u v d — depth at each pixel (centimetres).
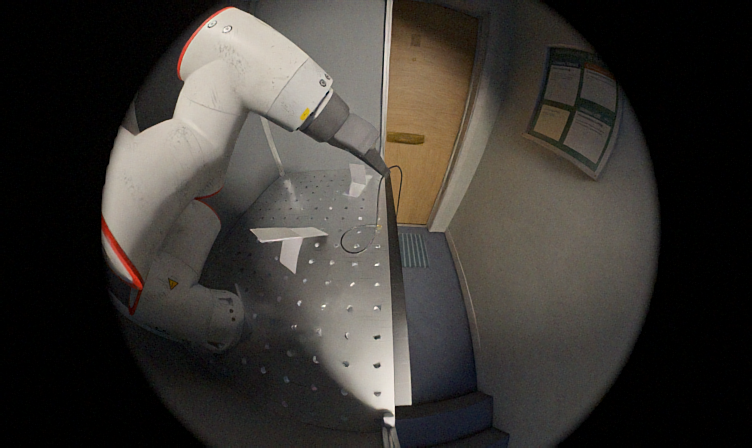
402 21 27.6
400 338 20.1
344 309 23.1
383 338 19.9
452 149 92.4
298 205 44.2
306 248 32.1
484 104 55.7
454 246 127.8
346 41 22.7
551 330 24.6
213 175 7.5
